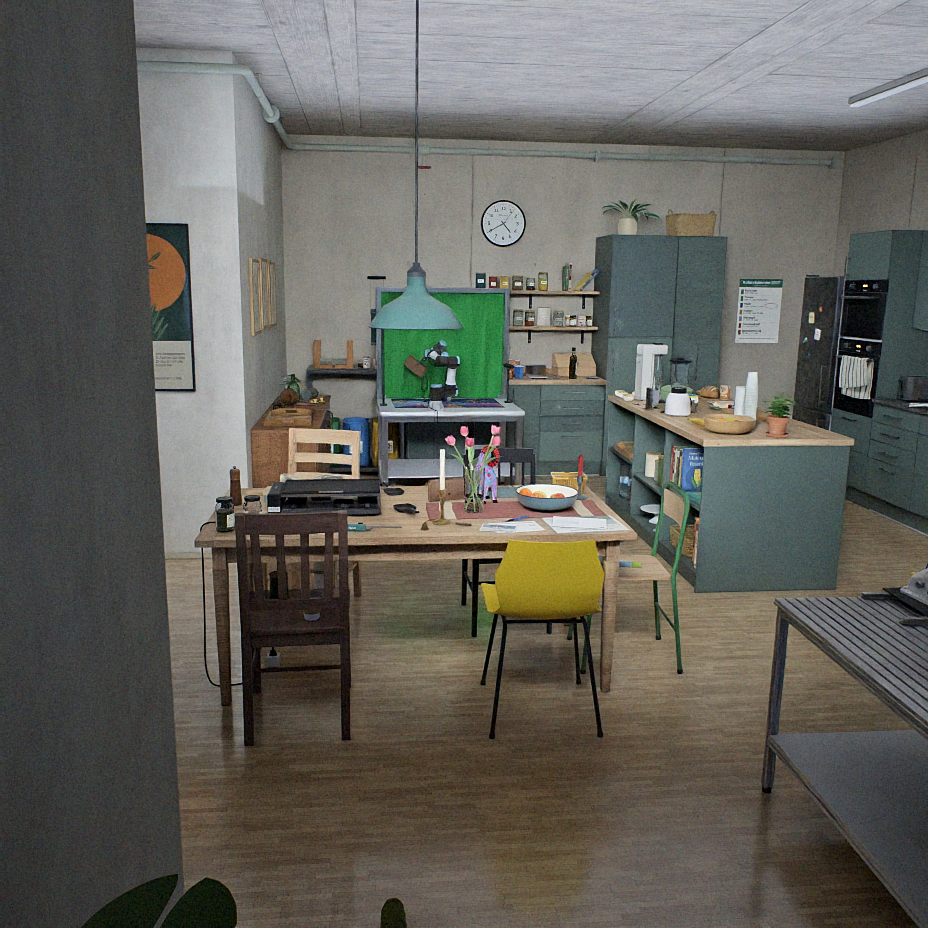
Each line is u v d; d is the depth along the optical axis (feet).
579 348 27.738
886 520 22.062
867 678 7.811
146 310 3.658
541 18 14.199
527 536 11.724
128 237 3.390
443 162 26.169
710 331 26.037
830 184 27.498
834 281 23.999
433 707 11.994
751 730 11.478
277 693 12.340
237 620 14.983
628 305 25.625
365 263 26.532
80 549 2.801
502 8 13.713
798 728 11.545
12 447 2.273
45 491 2.502
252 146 19.272
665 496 13.781
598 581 11.000
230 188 16.920
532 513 12.816
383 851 8.931
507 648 13.978
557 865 8.750
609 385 26.054
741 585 16.700
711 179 27.087
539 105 21.053
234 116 16.685
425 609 15.609
